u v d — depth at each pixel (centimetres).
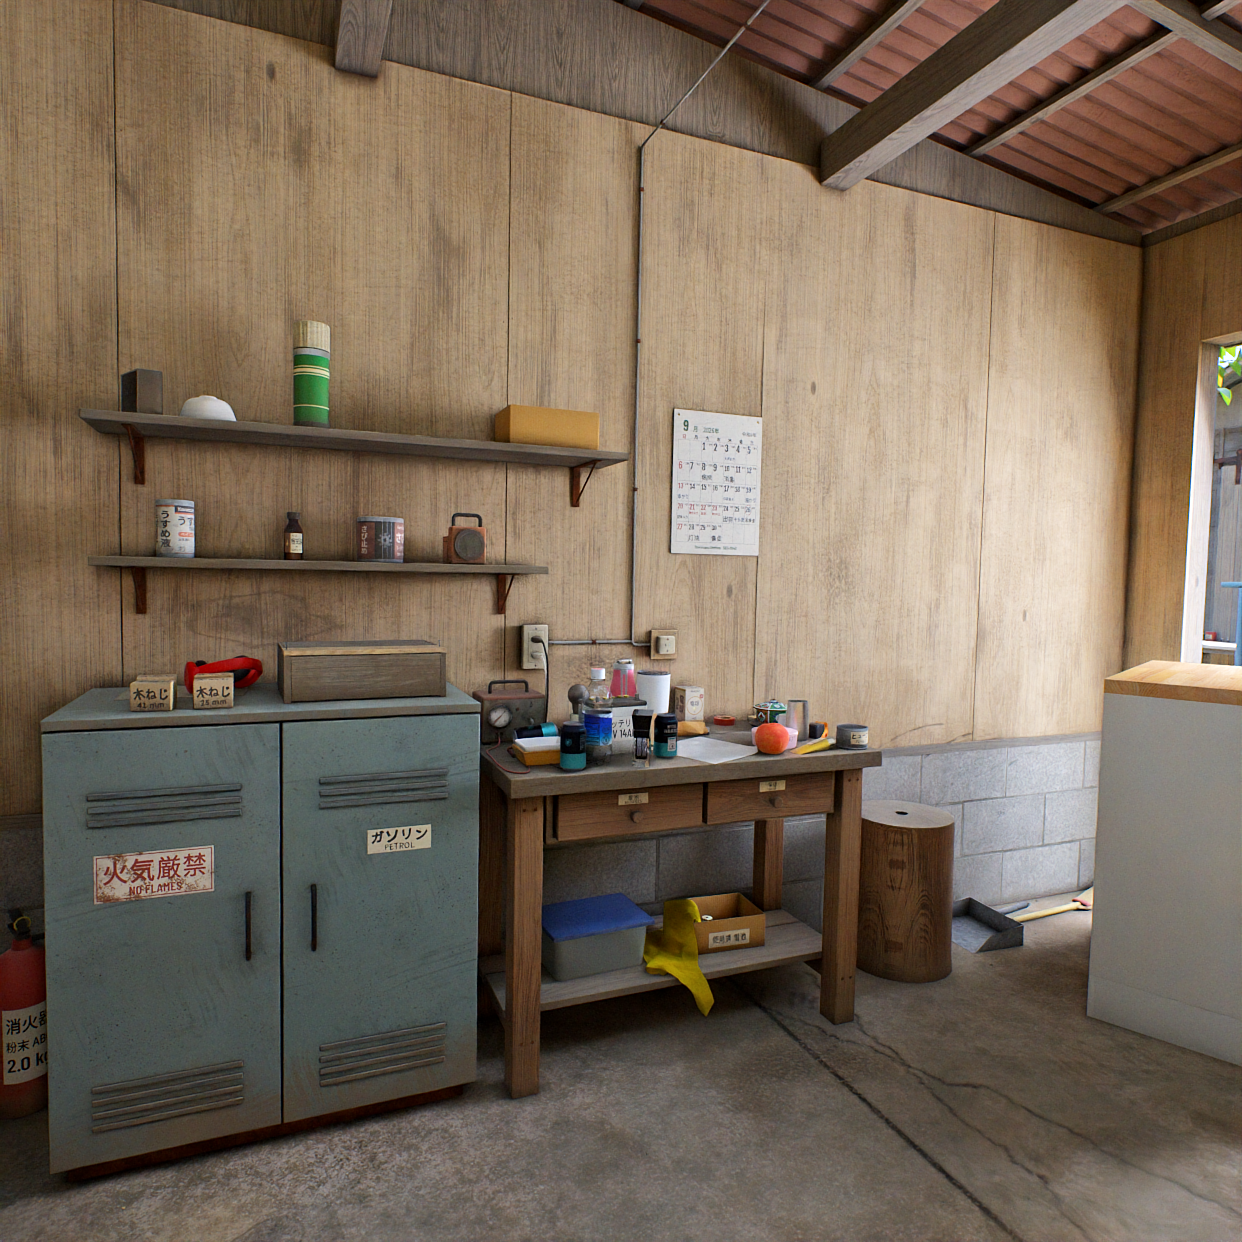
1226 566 719.0
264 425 179.1
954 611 282.4
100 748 149.2
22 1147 164.8
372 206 203.7
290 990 164.1
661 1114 178.6
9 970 171.7
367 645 185.1
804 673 260.5
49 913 147.7
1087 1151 169.5
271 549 199.6
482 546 205.9
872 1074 194.6
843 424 260.5
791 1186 158.2
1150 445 305.3
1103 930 219.7
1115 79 236.9
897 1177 161.1
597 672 187.5
